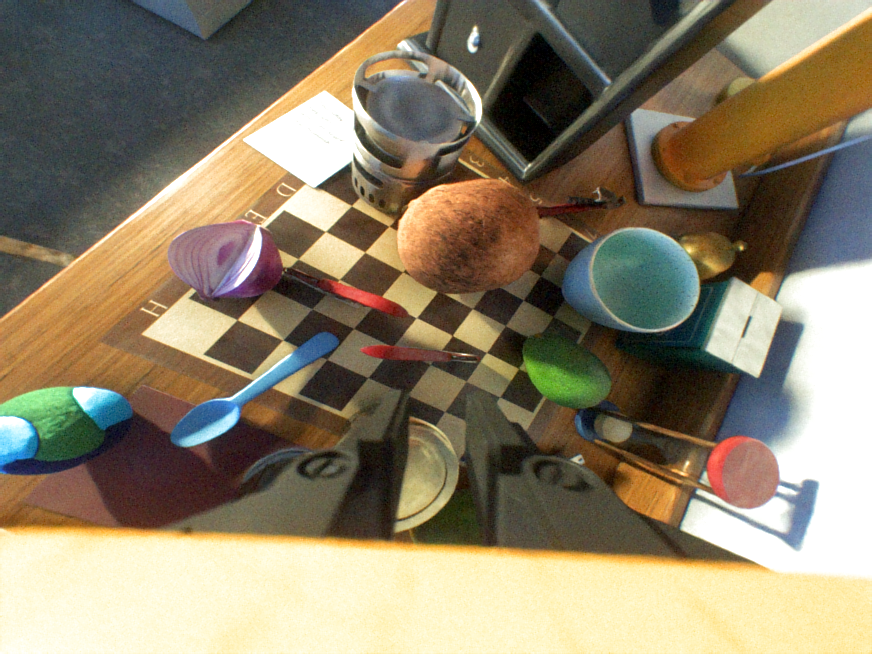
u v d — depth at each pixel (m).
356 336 0.258
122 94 0.886
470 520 0.212
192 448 0.219
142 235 0.227
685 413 0.292
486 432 0.061
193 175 0.241
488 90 0.280
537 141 0.308
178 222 0.234
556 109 0.296
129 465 0.209
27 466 0.157
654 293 0.294
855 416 0.215
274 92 1.000
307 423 0.241
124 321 0.218
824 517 0.196
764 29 0.499
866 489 0.191
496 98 0.279
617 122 0.278
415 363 0.269
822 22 0.467
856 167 0.343
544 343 0.252
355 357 0.256
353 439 0.068
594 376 0.234
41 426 0.159
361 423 0.078
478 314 0.290
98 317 0.214
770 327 0.262
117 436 0.186
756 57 0.533
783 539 0.203
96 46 0.883
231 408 0.222
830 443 0.216
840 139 0.381
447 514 0.217
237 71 0.978
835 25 0.465
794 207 0.352
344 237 0.265
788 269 0.325
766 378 0.273
